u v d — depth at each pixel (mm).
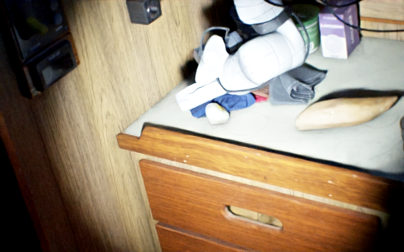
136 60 1706
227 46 1516
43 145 1529
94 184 1664
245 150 1496
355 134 1539
